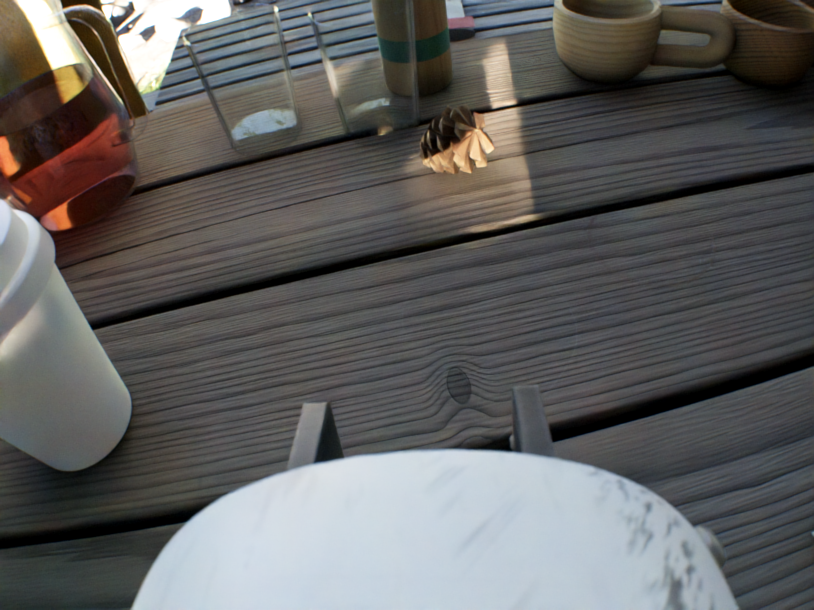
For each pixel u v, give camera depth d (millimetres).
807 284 289
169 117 500
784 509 215
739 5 424
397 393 279
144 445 276
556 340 288
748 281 296
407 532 50
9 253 194
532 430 82
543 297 307
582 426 263
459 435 261
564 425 260
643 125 400
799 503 216
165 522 261
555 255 326
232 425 278
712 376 262
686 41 484
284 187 401
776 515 214
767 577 199
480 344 292
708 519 219
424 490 55
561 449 249
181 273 356
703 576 52
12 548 245
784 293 287
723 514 219
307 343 306
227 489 256
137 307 342
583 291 306
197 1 3002
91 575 233
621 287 305
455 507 53
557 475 59
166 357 312
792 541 206
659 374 267
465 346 292
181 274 355
